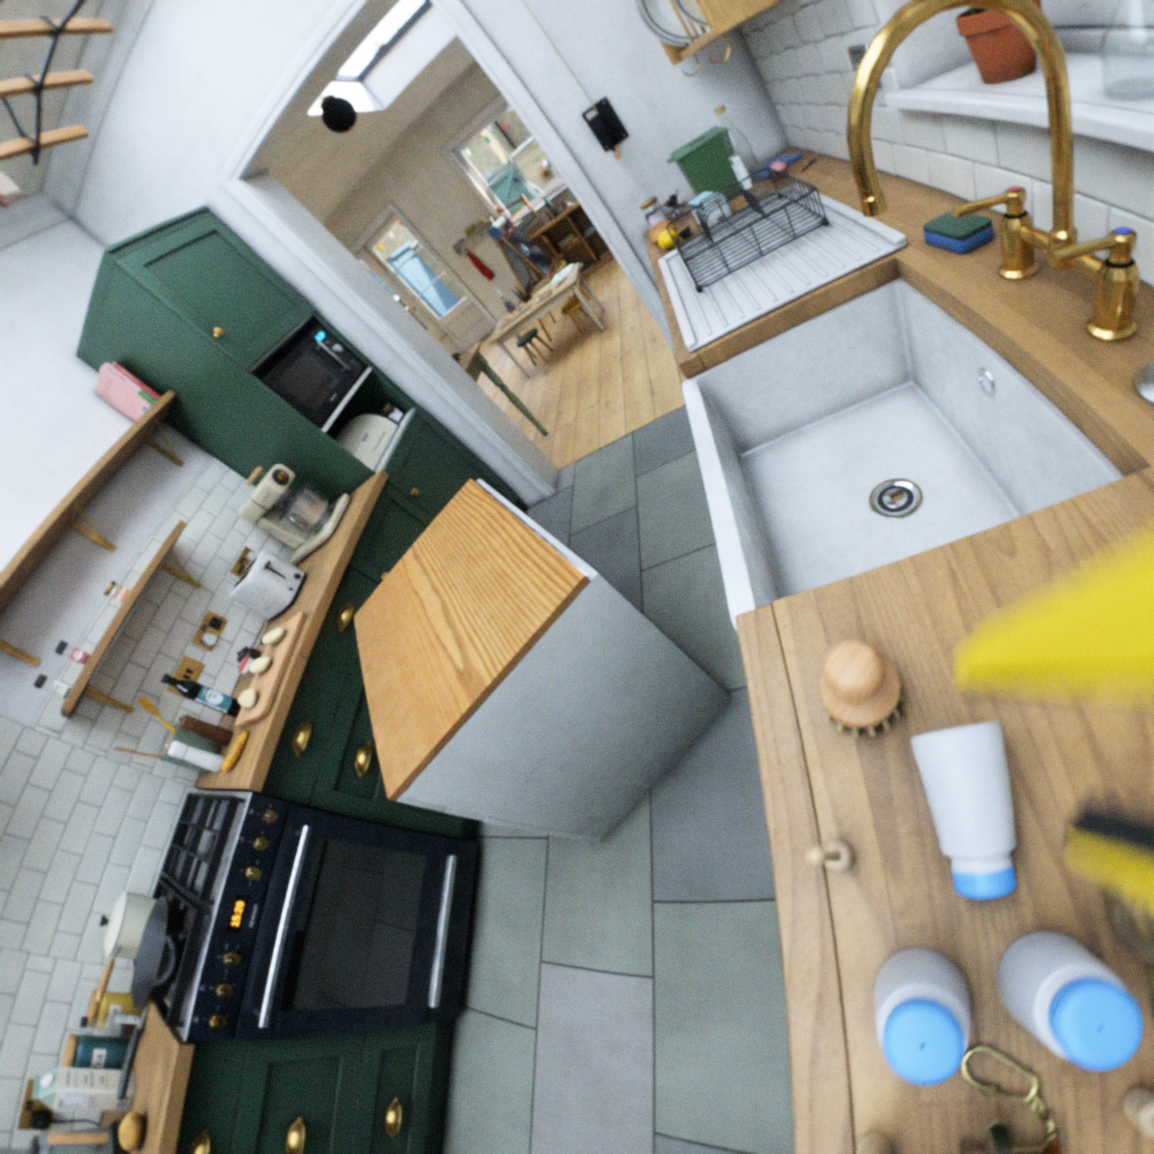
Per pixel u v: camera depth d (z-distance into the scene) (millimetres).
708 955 962
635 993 993
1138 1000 135
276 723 1088
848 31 564
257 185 1334
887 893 257
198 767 1181
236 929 806
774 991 835
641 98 1146
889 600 370
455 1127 960
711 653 1462
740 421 887
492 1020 1135
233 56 943
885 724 310
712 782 1225
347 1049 875
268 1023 751
